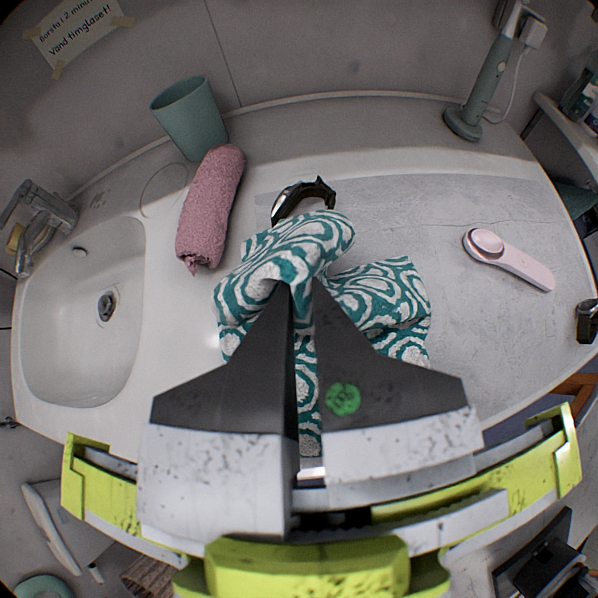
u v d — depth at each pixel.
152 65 0.154
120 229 0.291
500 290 0.189
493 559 0.093
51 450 0.425
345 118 0.258
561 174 0.398
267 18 0.136
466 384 0.174
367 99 0.268
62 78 0.086
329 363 0.059
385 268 0.182
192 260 0.189
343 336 0.066
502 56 0.095
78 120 0.167
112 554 0.376
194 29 0.126
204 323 0.208
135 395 0.198
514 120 0.269
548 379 0.160
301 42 0.180
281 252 0.095
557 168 0.377
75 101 0.135
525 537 0.092
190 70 0.186
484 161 0.228
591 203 0.370
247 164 0.249
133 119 0.224
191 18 0.109
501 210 0.209
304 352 0.185
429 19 0.121
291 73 0.230
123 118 0.213
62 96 0.112
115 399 0.200
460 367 0.178
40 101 0.089
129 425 0.190
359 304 0.119
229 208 0.213
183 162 0.264
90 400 0.255
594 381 0.143
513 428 0.831
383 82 0.250
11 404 0.316
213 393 0.053
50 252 0.272
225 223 0.206
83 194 0.291
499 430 0.844
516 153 0.231
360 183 0.227
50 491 0.269
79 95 0.131
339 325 0.070
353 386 0.052
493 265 0.195
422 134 0.243
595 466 0.090
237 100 0.260
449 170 0.227
